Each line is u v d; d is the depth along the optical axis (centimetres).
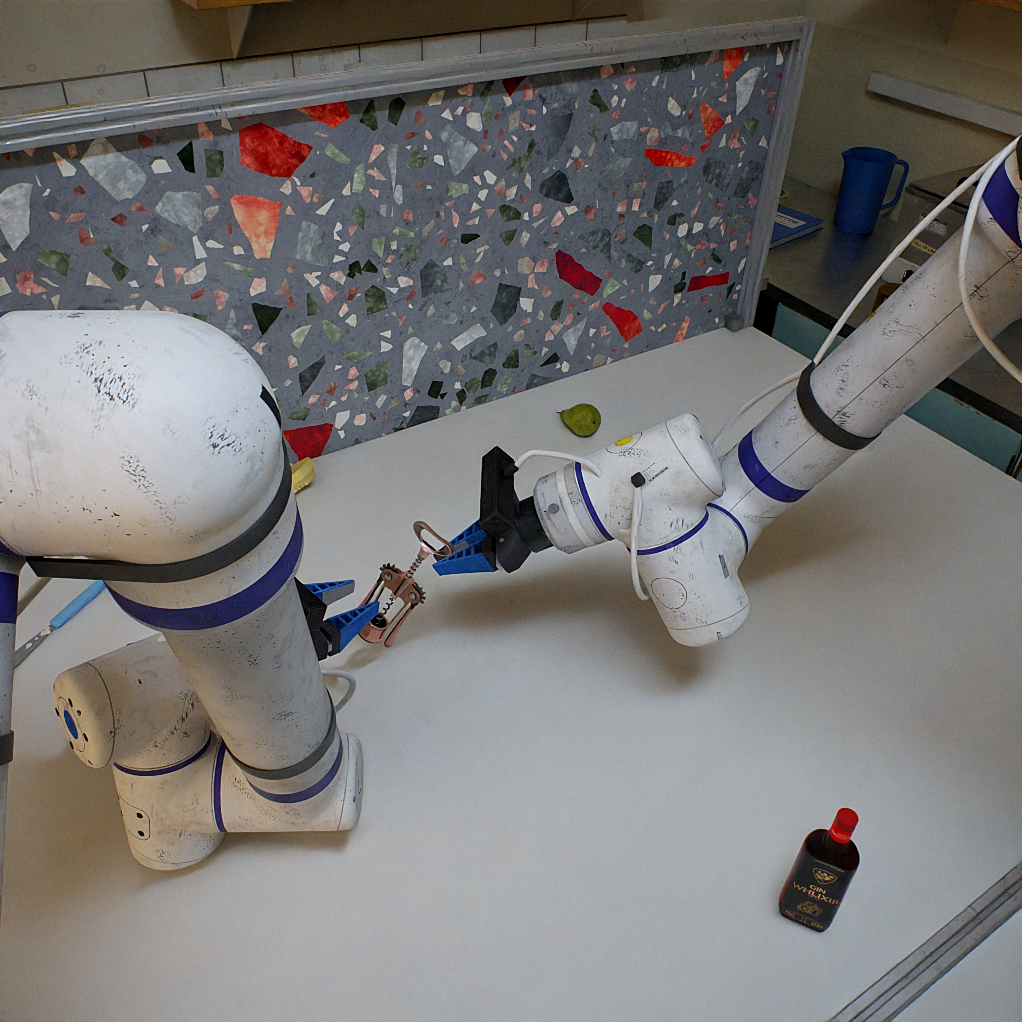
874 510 152.1
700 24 239.1
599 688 121.2
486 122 142.3
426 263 150.5
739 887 99.8
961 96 221.9
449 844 103.0
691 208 176.3
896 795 109.3
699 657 125.8
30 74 164.8
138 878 98.8
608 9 222.1
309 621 94.4
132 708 85.7
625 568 139.5
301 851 101.9
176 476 45.4
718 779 110.6
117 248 122.5
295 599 65.8
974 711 119.5
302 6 183.9
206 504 47.1
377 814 105.8
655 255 177.9
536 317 170.0
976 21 214.6
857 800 108.6
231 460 47.0
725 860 102.3
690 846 103.5
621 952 93.9
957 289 83.8
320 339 147.4
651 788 109.4
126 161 117.1
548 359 177.5
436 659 124.4
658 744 114.4
